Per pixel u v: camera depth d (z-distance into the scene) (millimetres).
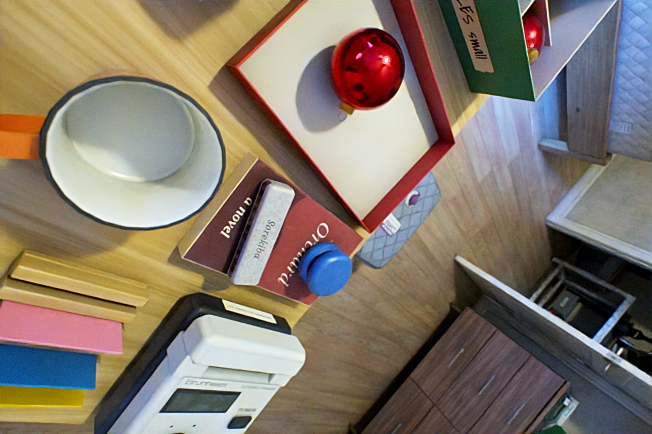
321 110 294
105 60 199
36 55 182
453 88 381
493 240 2405
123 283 256
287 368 322
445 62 356
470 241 2202
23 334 198
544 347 2353
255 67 246
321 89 285
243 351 277
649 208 2437
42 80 188
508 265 2816
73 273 228
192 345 255
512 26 281
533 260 3134
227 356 267
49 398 227
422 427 2120
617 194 2603
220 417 307
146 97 217
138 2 195
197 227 270
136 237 257
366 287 1758
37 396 223
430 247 1943
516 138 1927
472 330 2246
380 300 1899
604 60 1370
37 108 192
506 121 1786
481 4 283
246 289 344
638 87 1391
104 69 201
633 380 1600
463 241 2145
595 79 1468
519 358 2016
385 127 346
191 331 264
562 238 3334
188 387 266
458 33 331
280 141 289
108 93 205
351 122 318
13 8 170
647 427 1902
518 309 2159
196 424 292
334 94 294
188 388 267
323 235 341
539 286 3670
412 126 368
